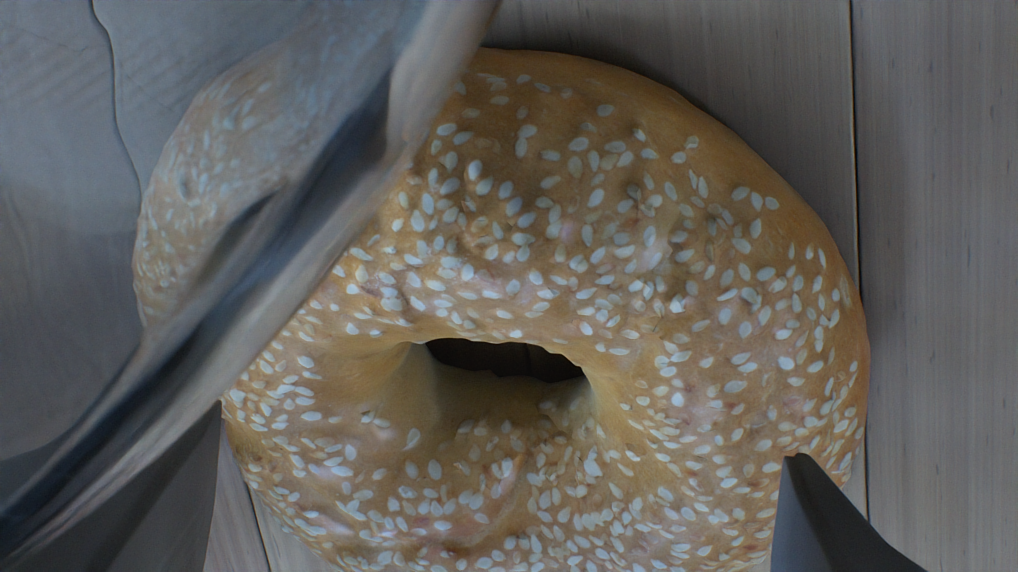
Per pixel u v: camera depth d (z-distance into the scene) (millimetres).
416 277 285
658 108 285
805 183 303
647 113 284
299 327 299
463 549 320
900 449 332
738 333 287
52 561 203
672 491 305
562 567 318
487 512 317
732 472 300
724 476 300
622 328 288
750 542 310
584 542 314
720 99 296
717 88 295
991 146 296
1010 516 338
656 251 282
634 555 313
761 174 290
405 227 282
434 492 317
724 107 297
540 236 279
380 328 295
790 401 294
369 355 306
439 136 280
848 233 308
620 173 281
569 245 280
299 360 304
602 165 280
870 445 332
